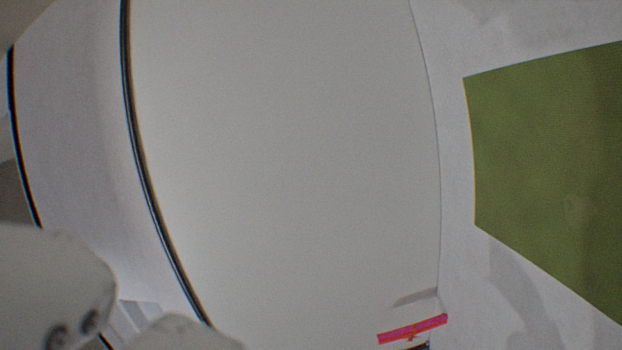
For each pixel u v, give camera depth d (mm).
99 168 734
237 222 672
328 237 690
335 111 615
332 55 583
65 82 634
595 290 144
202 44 560
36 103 633
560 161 224
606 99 124
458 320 583
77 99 660
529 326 276
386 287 741
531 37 218
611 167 133
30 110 636
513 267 352
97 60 632
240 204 661
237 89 594
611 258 127
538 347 235
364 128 627
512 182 348
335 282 727
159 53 556
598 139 149
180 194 650
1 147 1088
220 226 674
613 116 119
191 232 676
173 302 884
